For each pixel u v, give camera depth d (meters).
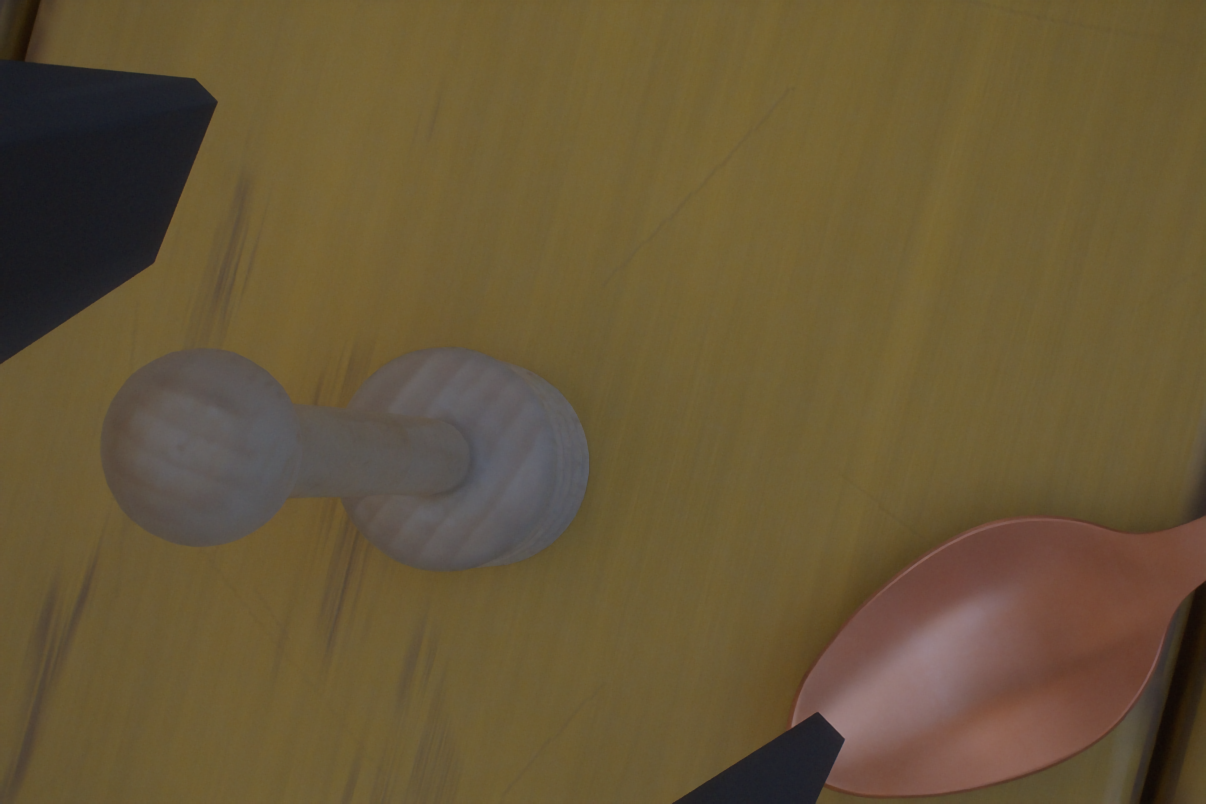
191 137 0.117
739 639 0.271
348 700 0.276
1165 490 0.267
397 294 0.277
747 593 0.271
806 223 0.272
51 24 0.283
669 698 0.272
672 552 0.272
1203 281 0.267
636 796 0.272
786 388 0.272
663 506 0.273
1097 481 0.267
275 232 0.279
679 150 0.274
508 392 0.249
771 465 0.272
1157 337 0.267
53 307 0.120
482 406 0.249
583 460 0.271
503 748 0.274
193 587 0.279
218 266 0.280
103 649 0.279
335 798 0.276
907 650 0.266
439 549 0.249
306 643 0.277
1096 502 0.267
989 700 0.266
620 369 0.274
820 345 0.271
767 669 0.271
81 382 0.281
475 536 0.249
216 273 0.280
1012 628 0.267
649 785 0.272
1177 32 0.268
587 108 0.275
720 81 0.274
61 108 0.110
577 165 0.275
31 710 0.280
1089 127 0.269
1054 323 0.269
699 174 0.274
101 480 0.280
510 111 0.276
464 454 0.243
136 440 0.166
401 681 0.275
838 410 0.271
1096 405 0.268
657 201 0.274
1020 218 0.269
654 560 0.273
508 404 0.249
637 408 0.273
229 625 0.278
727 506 0.272
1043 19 0.270
